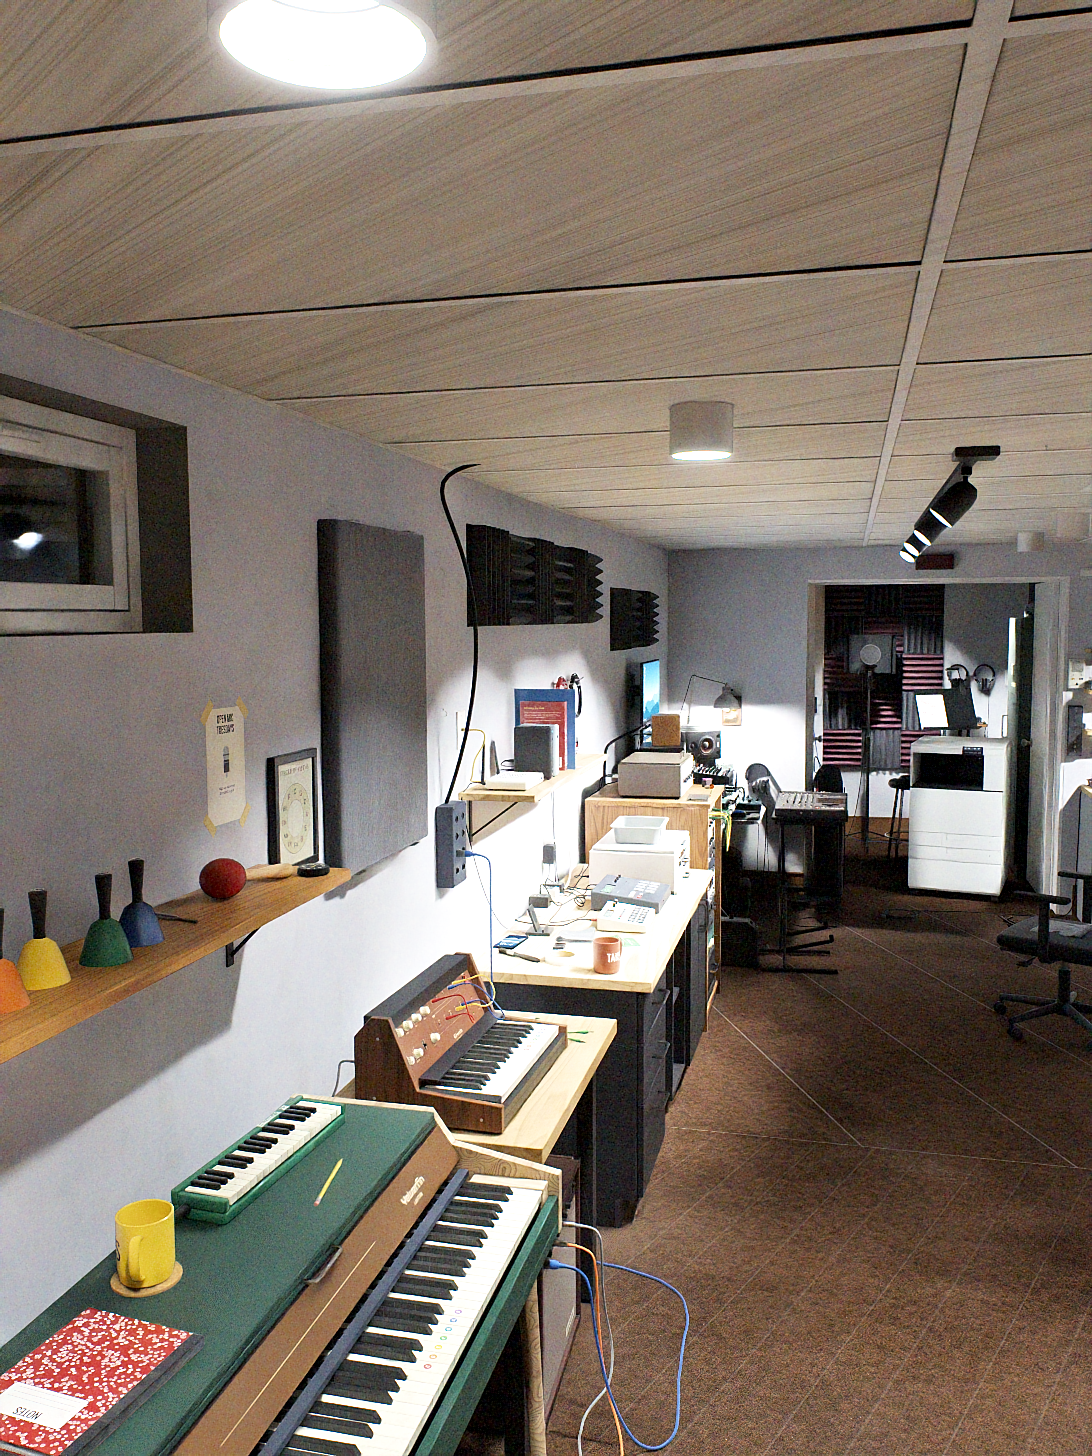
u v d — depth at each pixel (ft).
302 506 8.332
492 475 11.807
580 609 16.201
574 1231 9.978
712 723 25.288
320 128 3.441
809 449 10.124
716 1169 12.970
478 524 12.294
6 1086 5.469
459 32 2.883
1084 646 23.357
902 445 9.905
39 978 5.156
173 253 4.599
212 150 3.596
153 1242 5.597
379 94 3.307
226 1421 4.948
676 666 25.372
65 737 5.842
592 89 3.202
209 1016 7.217
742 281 4.999
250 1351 5.289
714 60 3.011
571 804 16.688
